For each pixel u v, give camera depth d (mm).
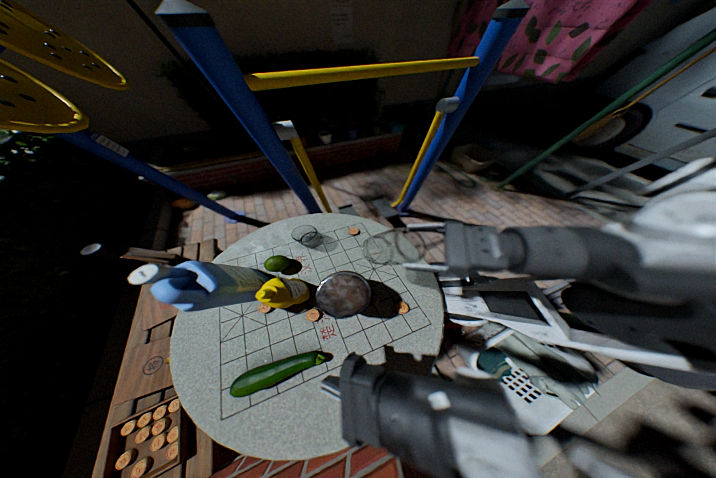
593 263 145
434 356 366
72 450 640
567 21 772
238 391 300
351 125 1555
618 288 136
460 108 598
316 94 1513
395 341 383
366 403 214
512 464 132
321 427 305
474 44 1117
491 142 2255
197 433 471
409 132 2312
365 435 201
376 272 483
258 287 381
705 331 166
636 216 154
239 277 353
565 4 757
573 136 1068
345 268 491
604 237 147
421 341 382
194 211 1519
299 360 338
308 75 375
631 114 1602
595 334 281
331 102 1637
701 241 120
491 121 2669
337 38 1386
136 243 1224
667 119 1459
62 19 943
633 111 1589
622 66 1618
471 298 439
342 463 354
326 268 492
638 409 755
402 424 175
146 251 690
